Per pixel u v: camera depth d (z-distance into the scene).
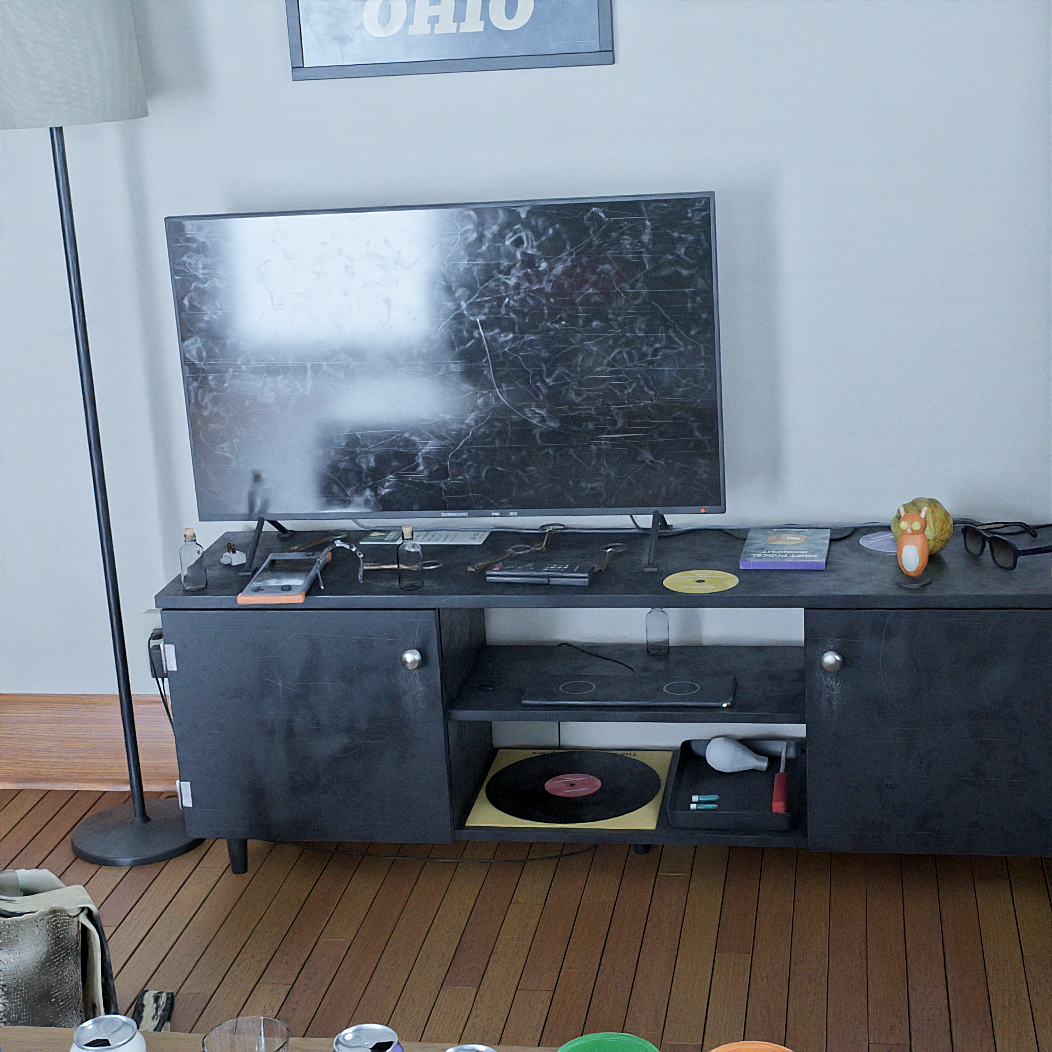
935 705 2.889
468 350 3.078
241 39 3.203
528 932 2.985
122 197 3.316
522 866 3.210
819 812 2.970
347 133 3.218
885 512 3.246
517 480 3.126
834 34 3.040
